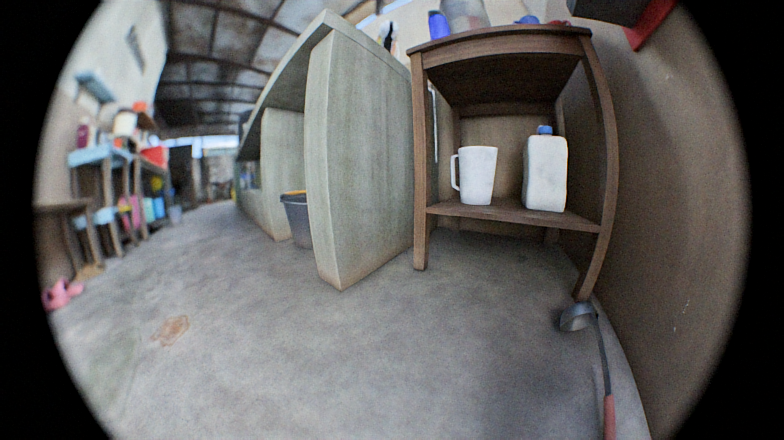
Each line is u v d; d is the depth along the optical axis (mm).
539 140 343
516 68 350
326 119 322
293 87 515
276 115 667
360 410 130
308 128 370
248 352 180
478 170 468
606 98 122
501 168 753
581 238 381
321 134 338
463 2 361
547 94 428
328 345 244
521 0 298
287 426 80
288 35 1288
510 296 346
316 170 372
